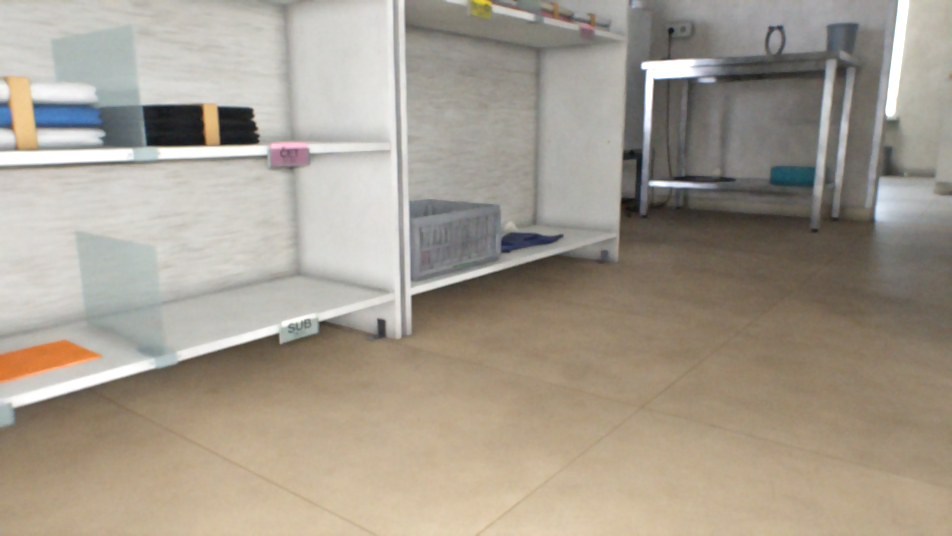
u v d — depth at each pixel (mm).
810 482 1015
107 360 1193
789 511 938
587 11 2564
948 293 2163
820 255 2808
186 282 1635
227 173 1686
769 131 4045
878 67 3656
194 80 1588
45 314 1396
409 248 1701
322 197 1788
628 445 1134
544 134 2768
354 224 1729
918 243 3091
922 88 7147
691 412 1265
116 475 1040
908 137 7294
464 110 2391
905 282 2317
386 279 1691
